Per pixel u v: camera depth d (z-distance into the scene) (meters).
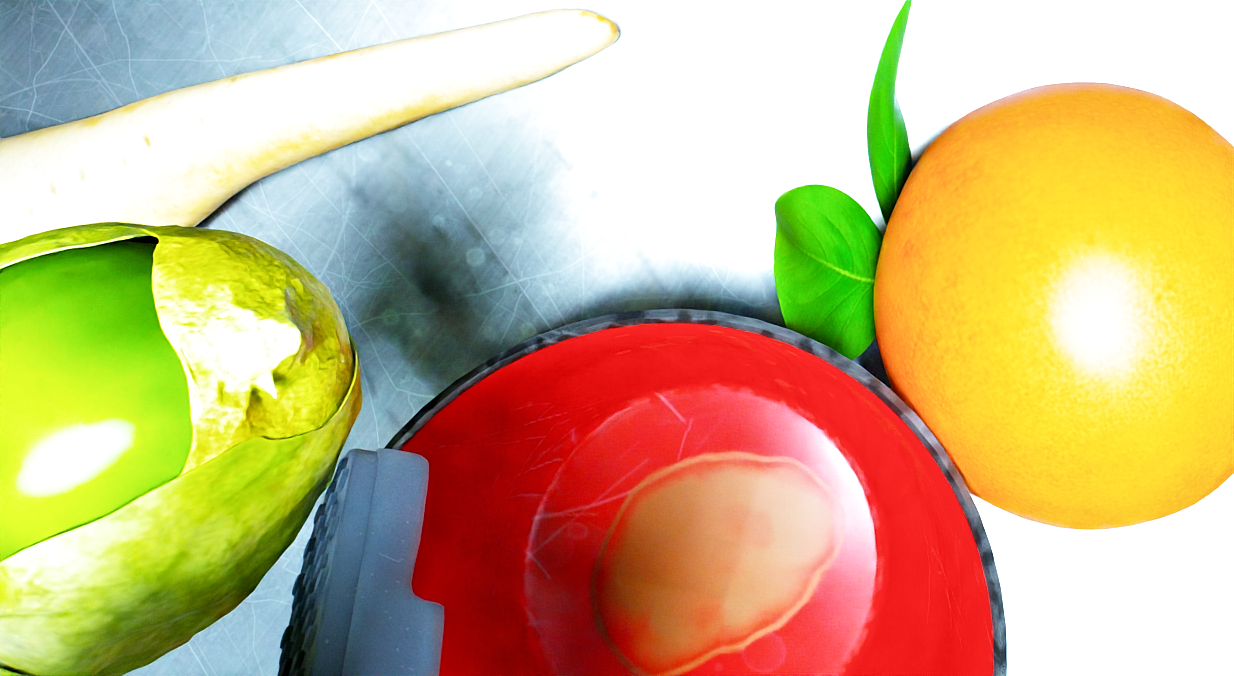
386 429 0.321
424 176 0.329
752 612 0.311
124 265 0.155
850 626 0.313
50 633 0.140
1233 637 0.333
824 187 0.296
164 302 0.147
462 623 0.288
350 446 0.319
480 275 0.327
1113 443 0.246
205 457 0.145
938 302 0.255
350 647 0.146
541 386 0.279
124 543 0.141
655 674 0.308
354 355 0.178
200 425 0.145
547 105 0.334
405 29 0.332
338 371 0.164
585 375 0.288
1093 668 0.329
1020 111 0.274
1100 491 0.252
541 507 0.310
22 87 0.322
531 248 0.329
